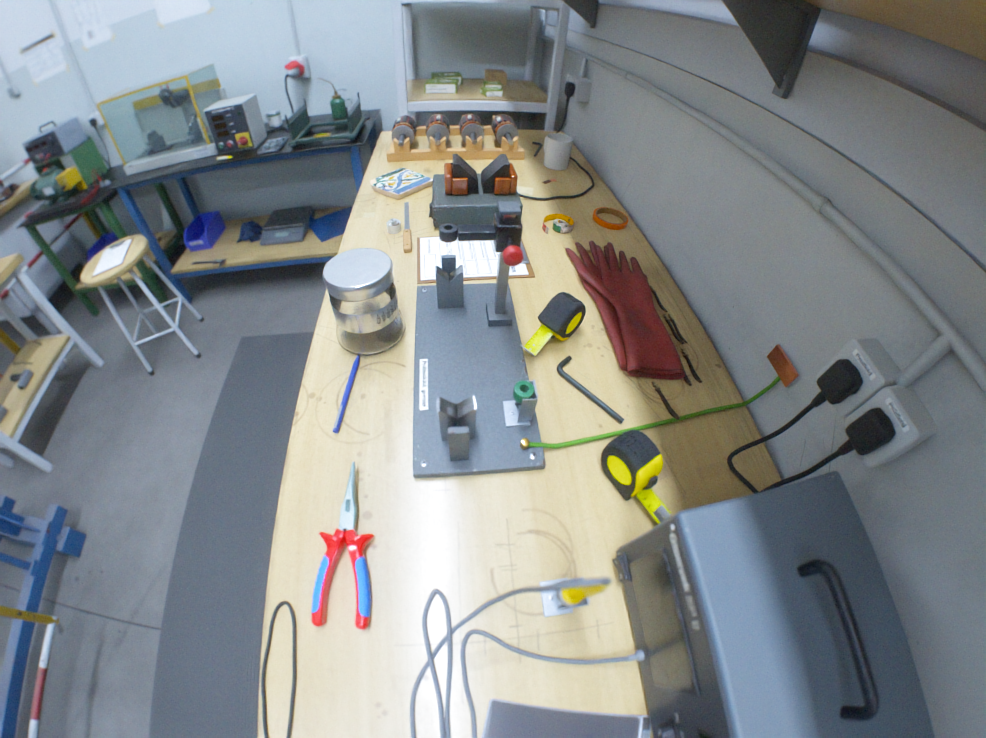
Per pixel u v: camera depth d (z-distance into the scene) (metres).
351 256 0.527
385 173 1.015
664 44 0.645
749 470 0.471
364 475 0.458
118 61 1.160
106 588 0.911
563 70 1.290
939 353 0.235
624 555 0.369
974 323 0.206
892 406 0.272
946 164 0.207
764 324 0.518
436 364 0.558
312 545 0.396
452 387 0.533
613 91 0.924
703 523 0.272
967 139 0.178
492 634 0.347
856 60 0.279
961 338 0.211
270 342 1.688
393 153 1.050
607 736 0.276
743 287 0.560
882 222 0.298
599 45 0.949
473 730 0.279
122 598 0.904
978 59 0.144
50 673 0.662
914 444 0.260
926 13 0.129
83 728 0.589
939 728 0.155
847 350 0.330
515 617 0.359
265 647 0.316
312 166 1.873
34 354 1.227
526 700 0.303
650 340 0.586
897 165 0.263
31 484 1.085
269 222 1.814
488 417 0.505
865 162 0.302
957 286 0.220
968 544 0.194
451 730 0.282
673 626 0.262
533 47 1.464
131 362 1.572
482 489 0.454
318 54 1.416
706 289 0.663
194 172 1.298
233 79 1.415
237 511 1.173
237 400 1.472
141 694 0.723
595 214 0.870
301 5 1.222
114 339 1.667
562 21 1.032
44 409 1.337
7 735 0.410
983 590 0.167
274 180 1.895
